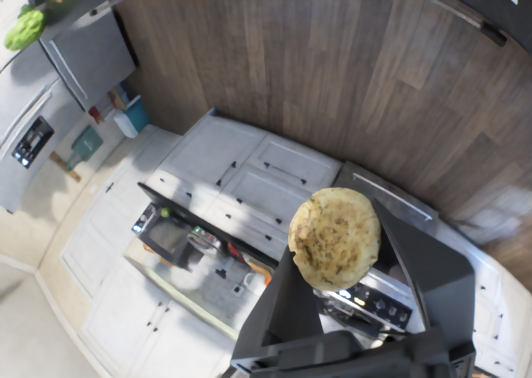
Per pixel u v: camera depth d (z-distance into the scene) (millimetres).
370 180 1279
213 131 1562
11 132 670
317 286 130
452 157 932
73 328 1607
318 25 720
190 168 1445
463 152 856
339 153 1465
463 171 946
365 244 118
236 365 97
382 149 1218
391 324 1049
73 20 170
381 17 541
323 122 1296
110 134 2188
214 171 1427
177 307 1381
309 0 606
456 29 383
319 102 1169
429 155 1031
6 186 802
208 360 1271
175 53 1221
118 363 1236
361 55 770
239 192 1365
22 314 1087
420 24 470
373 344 1460
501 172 751
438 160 1015
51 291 1740
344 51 795
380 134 1132
